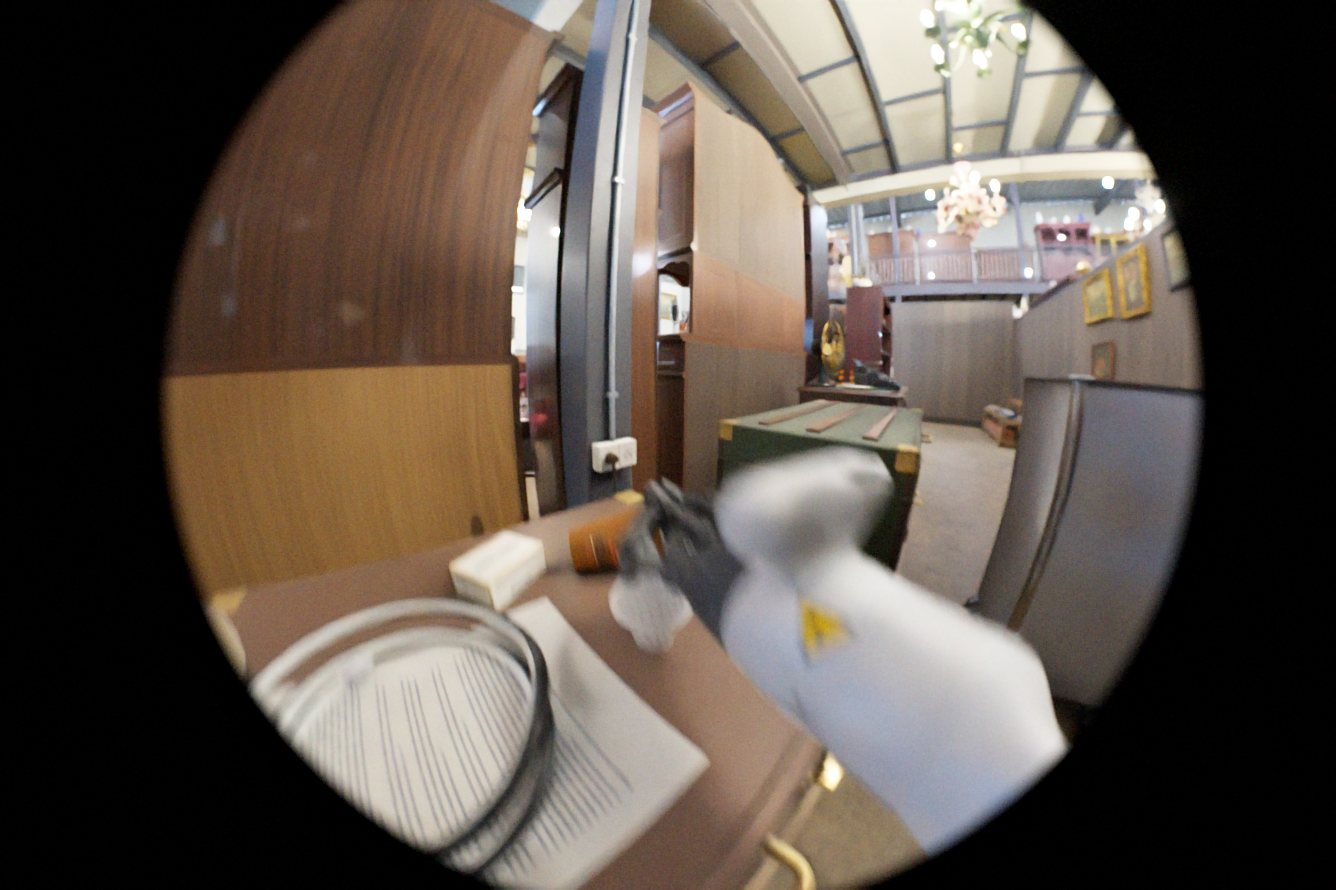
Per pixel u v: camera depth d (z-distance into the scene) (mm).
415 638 176
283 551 357
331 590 198
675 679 189
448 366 636
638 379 1134
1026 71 1059
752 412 1727
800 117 2074
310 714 81
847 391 1493
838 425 790
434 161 527
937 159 2459
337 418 459
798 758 122
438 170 539
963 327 4235
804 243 2319
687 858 70
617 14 637
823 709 70
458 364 653
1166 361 700
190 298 210
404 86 420
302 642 124
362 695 117
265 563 323
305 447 408
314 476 421
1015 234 7048
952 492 1833
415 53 407
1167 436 243
